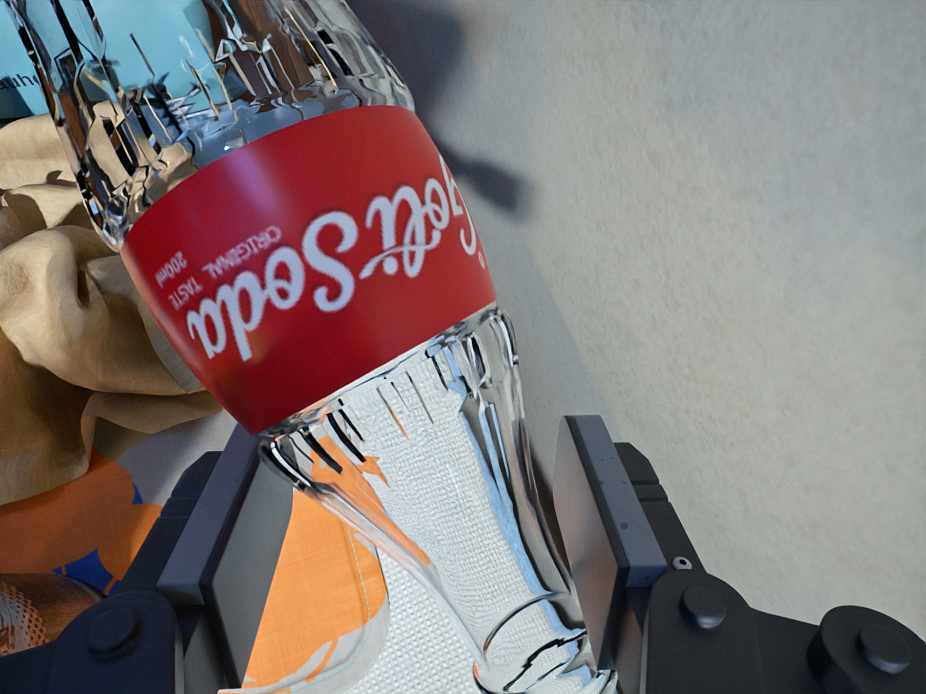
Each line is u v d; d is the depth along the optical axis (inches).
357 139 2.91
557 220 11.94
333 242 2.79
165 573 2.85
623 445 4.10
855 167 5.56
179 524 3.34
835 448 6.99
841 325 6.31
